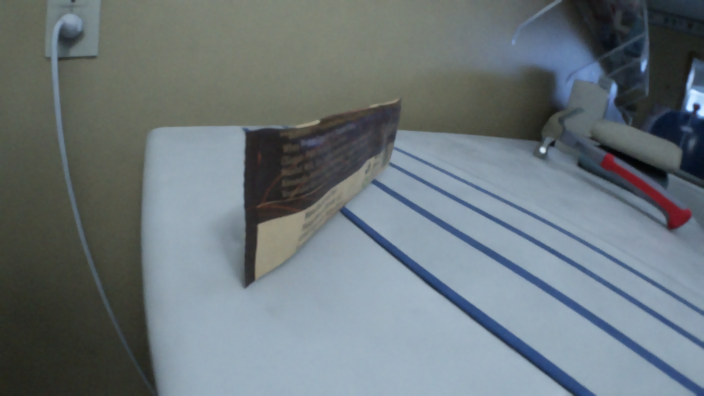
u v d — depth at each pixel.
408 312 0.108
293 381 0.074
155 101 0.334
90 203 0.328
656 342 0.088
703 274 0.160
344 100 0.500
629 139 0.448
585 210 0.270
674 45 1.622
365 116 0.155
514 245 0.167
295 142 0.096
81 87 0.270
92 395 0.422
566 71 1.039
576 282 0.135
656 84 1.862
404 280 0.126
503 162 0.407
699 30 1.367
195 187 0.172
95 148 0.309
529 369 0.084
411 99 0.587
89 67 0.267
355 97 0.510
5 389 0.287
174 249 0.116
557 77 0.996
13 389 0.299
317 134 0.108
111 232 0.360
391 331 0.098
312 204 0.115
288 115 0.454
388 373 0.081
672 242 0.227
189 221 0.137
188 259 0.112
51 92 0.249
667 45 1.682
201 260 0.114
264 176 0.093
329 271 0.124
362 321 0.101
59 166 0.285
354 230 0.160
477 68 0.669
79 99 0.274
